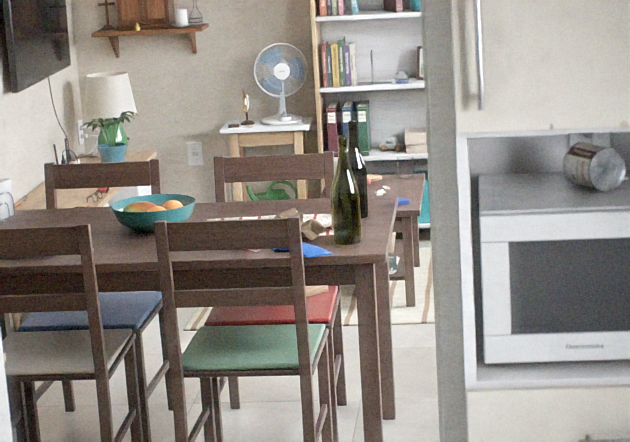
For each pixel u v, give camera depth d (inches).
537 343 102.31
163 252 176.22
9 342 195.52
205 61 317.95
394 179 286.46
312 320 198.21
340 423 212.02
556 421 100.50
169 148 322.56
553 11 94.94
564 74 95.69
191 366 182.19
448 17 113.53
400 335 250.21
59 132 304.96
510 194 106.75
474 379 101.19
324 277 181.48
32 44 278.58
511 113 96.52
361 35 312.96
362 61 314.06
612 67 95.32
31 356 189.12
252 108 319.11
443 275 117.70
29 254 178.05
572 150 107.38
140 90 320.52
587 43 95.15
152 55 318.72
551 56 95.54
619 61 95.20
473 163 115.42
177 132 321.67
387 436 206.03
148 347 251.90
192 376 182.17
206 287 183.10
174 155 322.77
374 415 183.79
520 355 102.60
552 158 114.78
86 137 320.10
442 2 113.34
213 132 320.95
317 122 306.84
